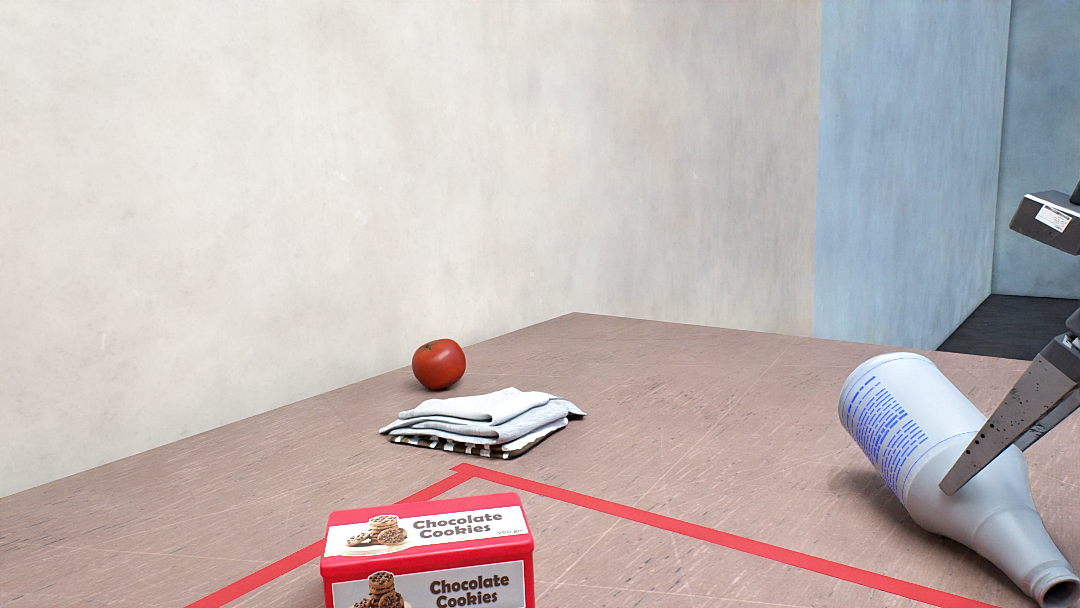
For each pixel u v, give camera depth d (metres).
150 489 0.740
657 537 0.614
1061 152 5.308
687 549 0.595
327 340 1.079
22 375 0.790
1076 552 0.574
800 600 0.526
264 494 0.718
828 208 2.712
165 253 0.893
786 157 2.368
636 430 0.837
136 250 0.867
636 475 0.727
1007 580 0.542
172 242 0.898
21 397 0.791
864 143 2.981
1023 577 0.509
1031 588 0.506
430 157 1.205
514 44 1.340
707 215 1.977
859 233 3.024
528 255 1.416
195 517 0.679
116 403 0.863
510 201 1.364
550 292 1.477
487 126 1.302
